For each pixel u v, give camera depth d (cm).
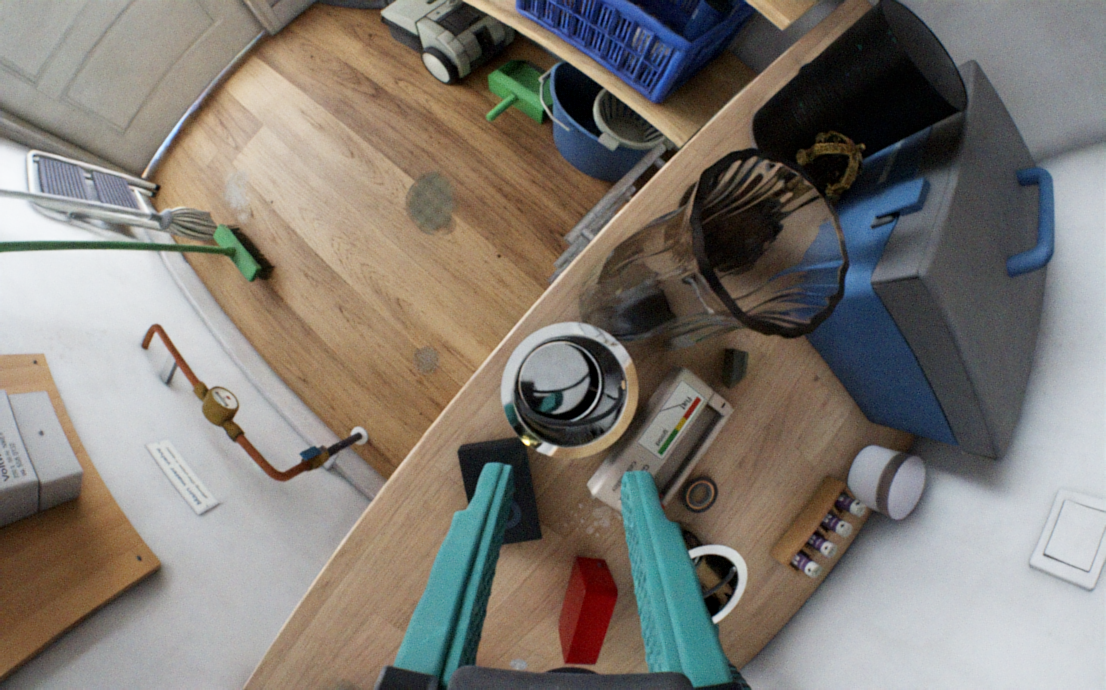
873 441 36.4
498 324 114.7
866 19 14.9
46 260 29.4
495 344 114.8
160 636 22.3
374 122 105.7
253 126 97.8
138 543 28.3
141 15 34.7
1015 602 14.6
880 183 27.0
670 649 7.2
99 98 42.1
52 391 24.0
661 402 30.0
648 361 32.2
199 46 69.9
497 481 13.7
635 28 51.6
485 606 9.7
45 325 26.5
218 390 60.7
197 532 41.8
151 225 76.1
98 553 20.5
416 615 7.6
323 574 28.8
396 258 109.5
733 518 34.0
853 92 19.3
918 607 23.8
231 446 65.7
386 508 29.6
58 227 35.2
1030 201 19.8
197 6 54.0
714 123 32.4
